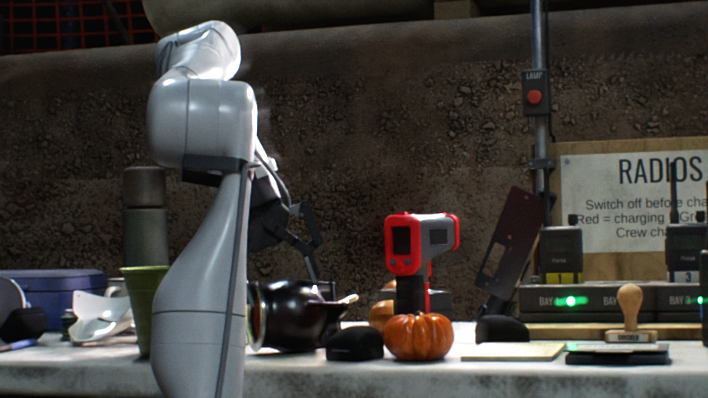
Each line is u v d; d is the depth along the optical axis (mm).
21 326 1712
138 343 1558
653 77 2486
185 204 2812
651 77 2487
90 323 1728
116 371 1486
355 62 2695
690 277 1661
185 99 1207
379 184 2630
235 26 3230
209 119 1205
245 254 1213
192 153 1215
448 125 2612
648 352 1340
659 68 2482
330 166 2672
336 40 2716
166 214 2070
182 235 2815
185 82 1223
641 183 1857
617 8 2551
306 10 3141
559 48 2550
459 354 1491
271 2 3139
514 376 1329
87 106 2922
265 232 1541
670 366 1311
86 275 2019
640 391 1285
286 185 2704
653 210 1850
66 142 2938
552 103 2547
